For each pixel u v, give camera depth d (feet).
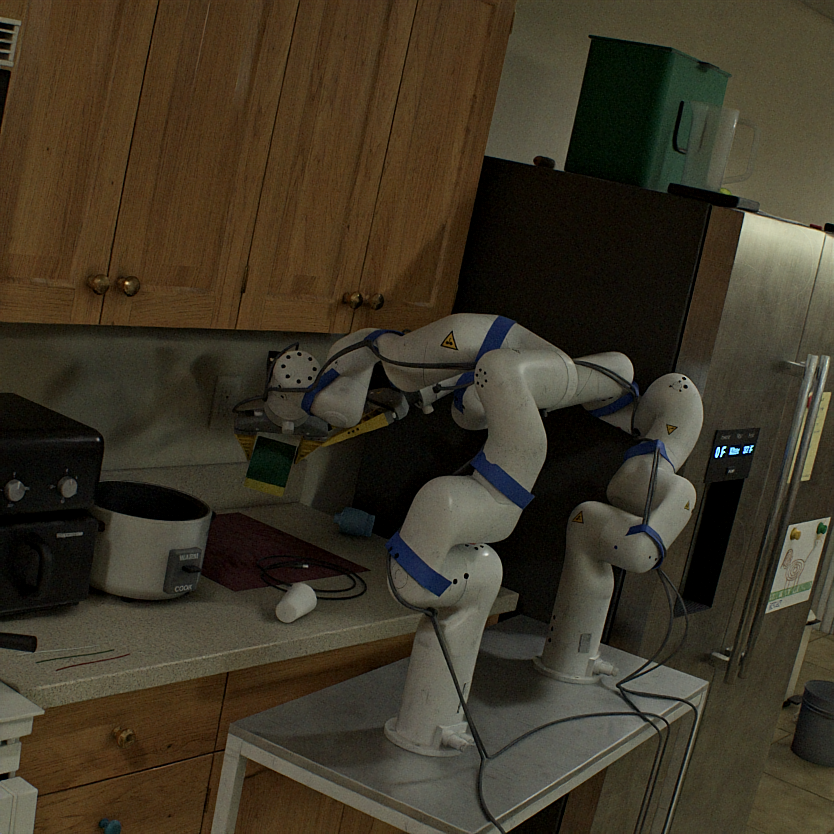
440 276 9.605
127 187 7.340
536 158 10.186
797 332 9.762
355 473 11.243
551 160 10.325
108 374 9.010
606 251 9.261
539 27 11.437
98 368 8.931
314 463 10.826
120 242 7.412
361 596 8.802
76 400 8.864
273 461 8.112
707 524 9.910
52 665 6.738
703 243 8.871
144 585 7.781
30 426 7.024
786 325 9.585
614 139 9.676
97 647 7.090
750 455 9.685
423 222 9.305
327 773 6.449
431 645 6.777
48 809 6.869
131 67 7.123
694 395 8.475
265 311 8.407
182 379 9.525
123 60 7.070
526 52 11.399
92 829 7.153
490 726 7.339
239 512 10.095
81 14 6.787
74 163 7.039
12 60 6.238
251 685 7.831
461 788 6.522
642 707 8.049
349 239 8.794
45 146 6.865
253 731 6.681
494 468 6.491
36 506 7.033
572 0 11.679
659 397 8.505
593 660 8.270
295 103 8.100
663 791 8.830
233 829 6.847
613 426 9.276
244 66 7.735
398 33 8.590
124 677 6.876
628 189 9.143
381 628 8.428
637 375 9.154
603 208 9.262
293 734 6.744
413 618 8.656
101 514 7.718
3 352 8.320
